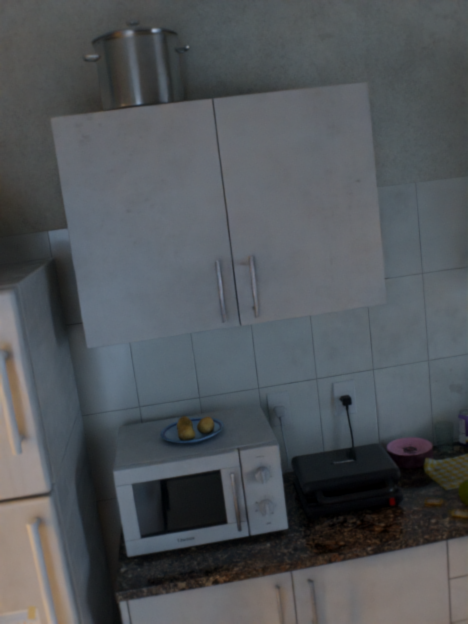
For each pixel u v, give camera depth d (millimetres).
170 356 2258
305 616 1890
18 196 2113
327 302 1982
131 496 1874
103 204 1856
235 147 1876
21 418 1538
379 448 2156
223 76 2131
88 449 2275
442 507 1983
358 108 1900
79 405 2201
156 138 1845
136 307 1914
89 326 1906
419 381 2386
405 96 2214
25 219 2127
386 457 2084
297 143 1895
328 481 1986
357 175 1932
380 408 2384
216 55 2118
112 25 2064
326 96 1884
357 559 1880
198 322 1944
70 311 2192
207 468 1889
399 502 2015
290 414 2337
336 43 2158
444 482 2116
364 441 2397
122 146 1837
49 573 1609
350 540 1875
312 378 2334
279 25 2126
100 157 1835
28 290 1651
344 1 2139
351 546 1845
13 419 1478
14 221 2124
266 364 2305
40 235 2141
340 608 1899
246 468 1903
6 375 1464
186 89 2124
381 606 1916
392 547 1843
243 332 2276
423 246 2306
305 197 1923
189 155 1864
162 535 1906
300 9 2126
